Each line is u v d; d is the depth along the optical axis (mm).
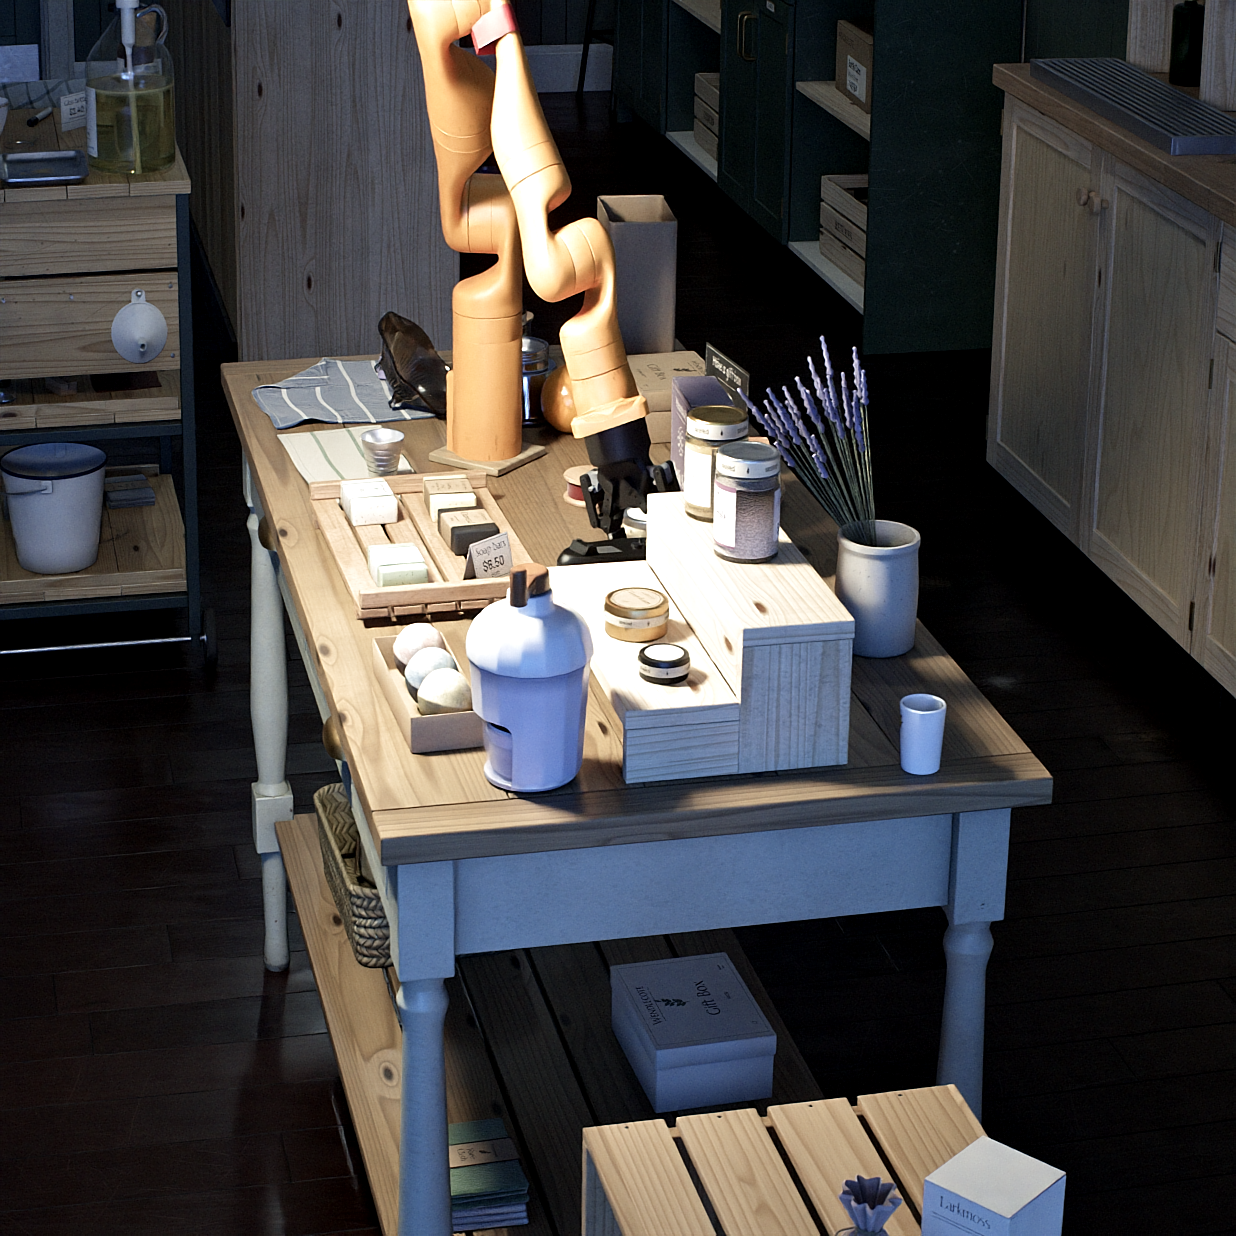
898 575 3140
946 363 7404
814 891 2943
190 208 8291
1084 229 5700
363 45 6904
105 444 6682
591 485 3368
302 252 7027
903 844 2951
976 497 6442
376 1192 3366
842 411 7009
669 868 2896
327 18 6863
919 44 7232
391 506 3464
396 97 6962
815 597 2913
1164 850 4805
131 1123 3958
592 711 3019
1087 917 4578
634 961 3902
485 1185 3292
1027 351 6053
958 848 2947
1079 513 5800
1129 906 4616
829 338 7593
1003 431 6224
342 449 3789
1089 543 5756
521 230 3270
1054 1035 4229
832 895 2950
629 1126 2562
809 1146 2535
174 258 5208
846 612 2877
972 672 5505
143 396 5389
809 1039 4210
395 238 7071
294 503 3602
